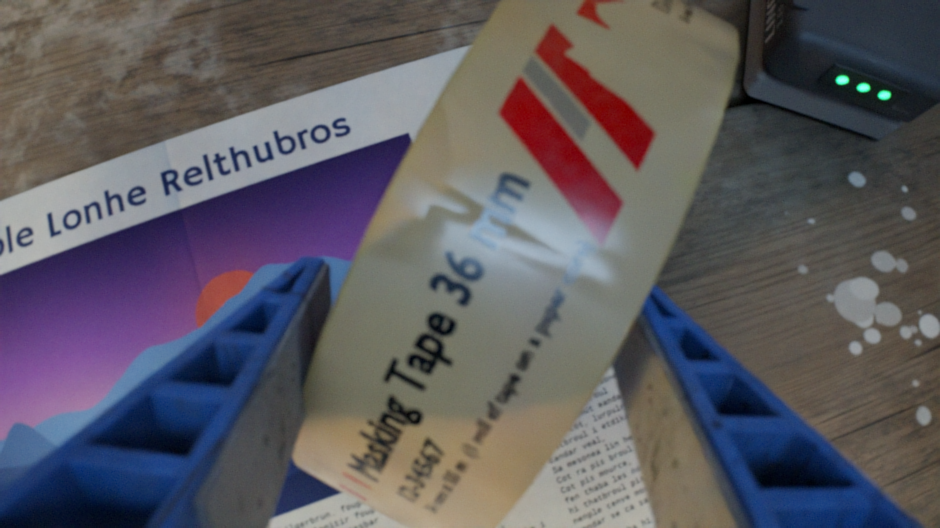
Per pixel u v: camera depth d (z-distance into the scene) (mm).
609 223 75
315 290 93
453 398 80
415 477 88
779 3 209
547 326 75
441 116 78
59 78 216
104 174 205
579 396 76
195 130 214
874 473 195
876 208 226
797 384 203
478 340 77
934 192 230
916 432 201
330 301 104
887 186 229
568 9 86
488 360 77
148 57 221
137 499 55
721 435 64
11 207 199
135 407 62
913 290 217
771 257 216
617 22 87
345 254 204
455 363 78
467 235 76
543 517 184
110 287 194
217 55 223
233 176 209
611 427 194
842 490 56
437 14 235
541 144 77
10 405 180
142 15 226
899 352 209
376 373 81
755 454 67
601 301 75
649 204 76
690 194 76
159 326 192
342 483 102
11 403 180
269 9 231
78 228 199
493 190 76
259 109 217
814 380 204
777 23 207
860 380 205
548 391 77
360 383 83
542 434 78
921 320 213
